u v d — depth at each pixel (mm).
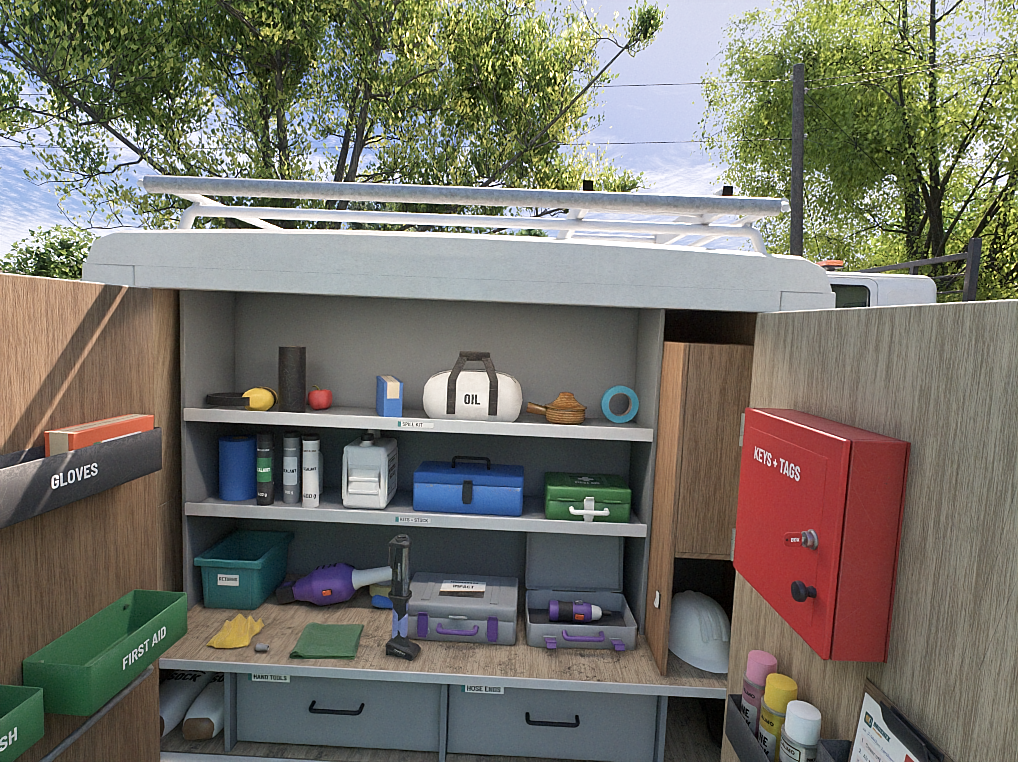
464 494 1832
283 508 1769
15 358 1027
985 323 709
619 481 1907
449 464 1961
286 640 1682
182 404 1758
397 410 1784
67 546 1162
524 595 2026
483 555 2100
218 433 1959
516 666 1601
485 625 1699
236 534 2057
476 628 1683
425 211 10291
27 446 1060
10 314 1014
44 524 1104
